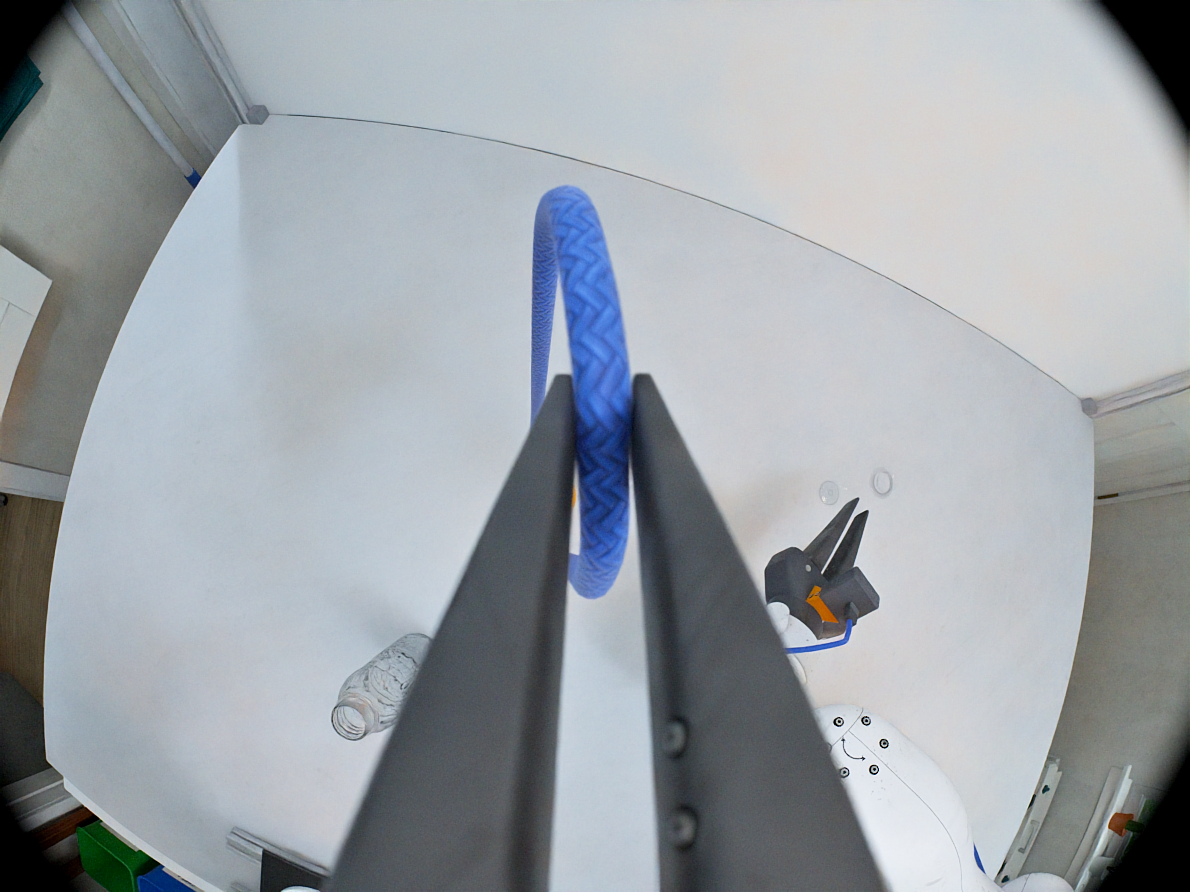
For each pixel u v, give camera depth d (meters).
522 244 0.627
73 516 0.488
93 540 0.488
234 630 0.499
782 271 0.661
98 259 0.683
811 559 0.406
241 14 0.416
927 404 0.649
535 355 0.264
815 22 0.342
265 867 0.404
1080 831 0.752
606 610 0.553
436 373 0.584
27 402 0.581
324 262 0.597
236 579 0.512
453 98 0.582
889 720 0.555
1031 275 0.518
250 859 0.407
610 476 0.091
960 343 0.681
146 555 0.499
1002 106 0.321
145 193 0.746
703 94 0.487
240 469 0.537
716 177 0.620
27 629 0.974
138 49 0.493
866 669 0.566
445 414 0.576
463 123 0.631
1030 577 0.619
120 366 0.538
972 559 0.612
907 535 0.607
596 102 0.545
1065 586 0.626
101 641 0.462
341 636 0.516
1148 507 1.009
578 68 0.495
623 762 0.519
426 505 0.555
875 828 0.181
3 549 1.007
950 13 0.259
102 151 0.571
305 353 0.572
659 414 0.077
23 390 0.564
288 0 0.404
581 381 0.084
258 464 0.541
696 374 0.616
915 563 0.601
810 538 0.592
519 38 0.463
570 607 0.550
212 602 0.502
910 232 0.571
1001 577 0.613
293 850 0.445
